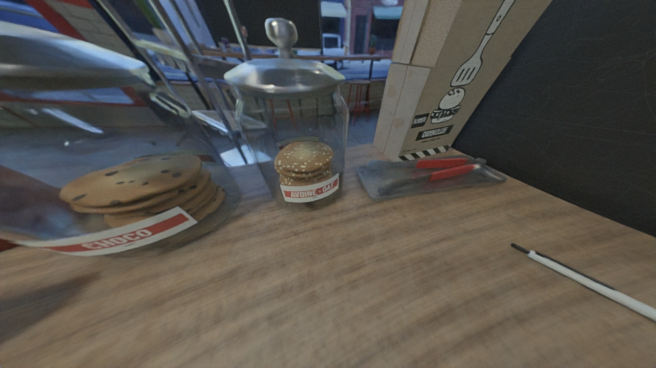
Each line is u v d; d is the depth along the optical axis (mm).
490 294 164
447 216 231
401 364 129
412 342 137
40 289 174
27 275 184
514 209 245
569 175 269
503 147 323
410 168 316
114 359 138
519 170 311
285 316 146
